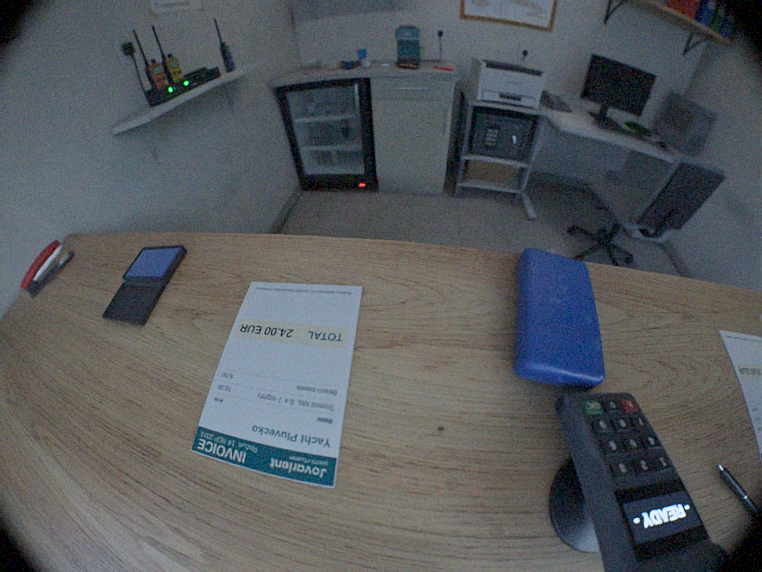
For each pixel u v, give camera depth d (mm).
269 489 180
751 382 163
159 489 169
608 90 1176
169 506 161
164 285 325
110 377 239
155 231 824
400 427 212
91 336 277
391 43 1482
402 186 1963
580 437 151
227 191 1221
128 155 644
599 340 210
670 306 257
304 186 2055
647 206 915
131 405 219
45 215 414
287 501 174
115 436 195
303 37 1490
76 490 150
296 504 173
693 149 1074
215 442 201
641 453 123
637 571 63
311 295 304
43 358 250
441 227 1722
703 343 215
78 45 351
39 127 339
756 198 704
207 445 199
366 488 181
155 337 276
